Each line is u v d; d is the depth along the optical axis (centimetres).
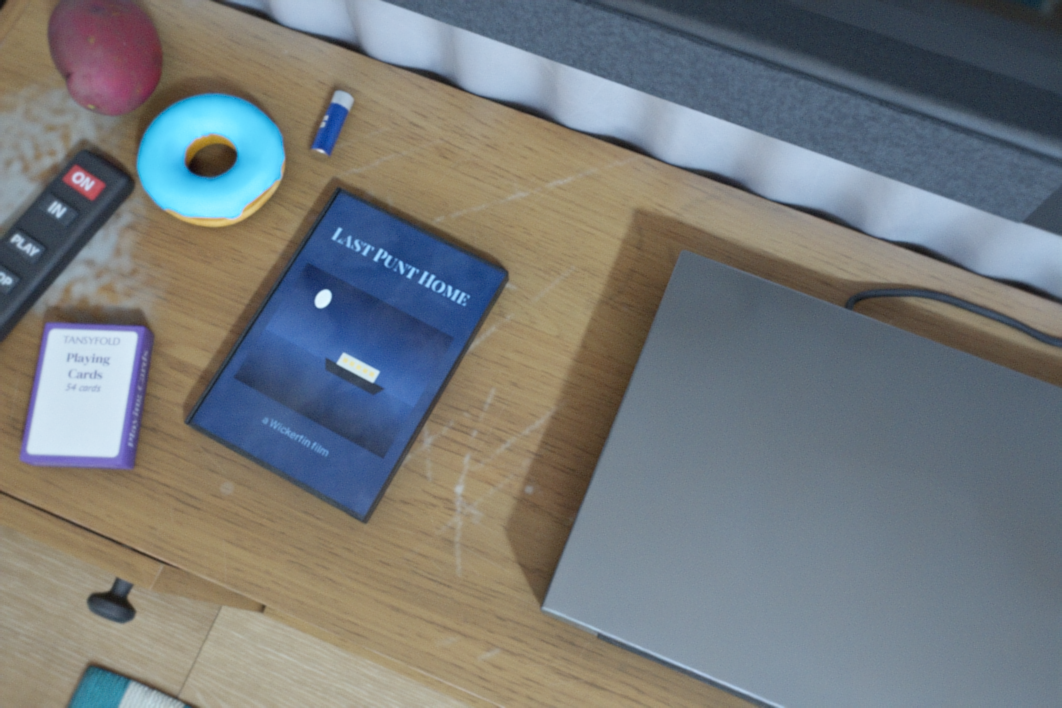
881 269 70.1
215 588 75.7
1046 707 56.7
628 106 71.8
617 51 49.0
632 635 58.0
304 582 64.2
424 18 71.6
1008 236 65.3
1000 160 45.2
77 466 65.9
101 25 68.6
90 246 71.1
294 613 63.6
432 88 74.6
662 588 58.8
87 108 70.4
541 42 50.8
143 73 70.5
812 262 70.3
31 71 75.3
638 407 62.0
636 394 62.2
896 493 60.3
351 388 66.3
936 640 57.8
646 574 59.0
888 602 58.5
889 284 69.8
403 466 66.3
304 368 66.8
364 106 74.2
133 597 112.9
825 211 74.4
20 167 73.0
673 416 61.8
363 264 68.9
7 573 113.8
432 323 67.6
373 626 63.3
